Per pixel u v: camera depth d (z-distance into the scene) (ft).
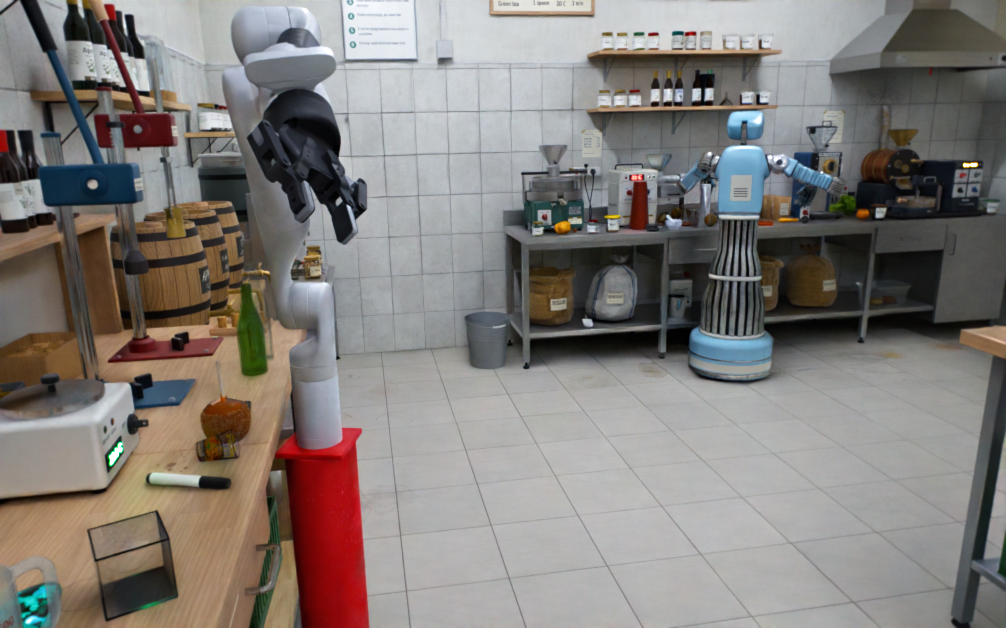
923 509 8.849
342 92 14.324
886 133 16.092
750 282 13.099
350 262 15.176
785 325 17.155
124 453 3.791
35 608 2.526
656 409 12.198
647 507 9.052
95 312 6.446
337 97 14.331
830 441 10.812
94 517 3.339
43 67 6.585
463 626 6.944
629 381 13.586
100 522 3.294
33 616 2.495
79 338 4.693
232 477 3.701
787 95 15.922
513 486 9.661
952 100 16.636
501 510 9.055
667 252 14.331
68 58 6.447
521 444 10.958
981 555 6.550
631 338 16.376
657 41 14.494
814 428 11.287
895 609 7.038
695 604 7.184
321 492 4.755
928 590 7.313
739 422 11.583
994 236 15.464
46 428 3.408
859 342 15.640
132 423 3.860
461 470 10.156
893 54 14.380
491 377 13.985
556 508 9.073
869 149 16.581
